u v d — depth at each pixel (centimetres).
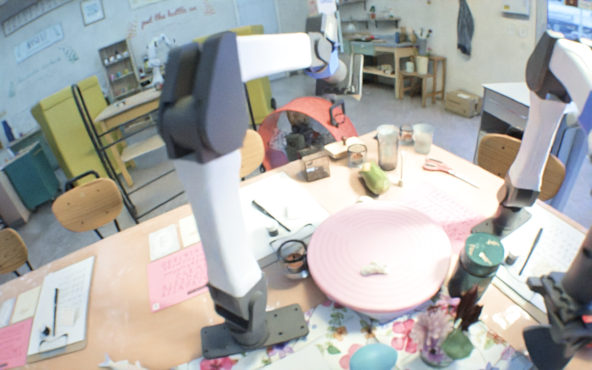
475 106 283.8
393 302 38.6
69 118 218.9
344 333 41.7
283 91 479.7
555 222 49.8
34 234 203.8
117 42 371.2
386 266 44.3
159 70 417.1
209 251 31.7
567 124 80.3
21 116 326.1
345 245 50.6
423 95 322.5
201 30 458.0
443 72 323.2
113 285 54.8
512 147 84.2
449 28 284.8
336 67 50.3
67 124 217.6
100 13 339.6
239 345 40.2
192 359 39.2
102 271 59.0
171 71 25.6
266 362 38.5
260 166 239.3
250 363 38.4
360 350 34.1
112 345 40.4
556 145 91.3
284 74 589.7
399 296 39.2
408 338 38.5
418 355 35.5
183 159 27.3
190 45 25.6
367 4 390.3
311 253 50.1
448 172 75.5
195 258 61.2
